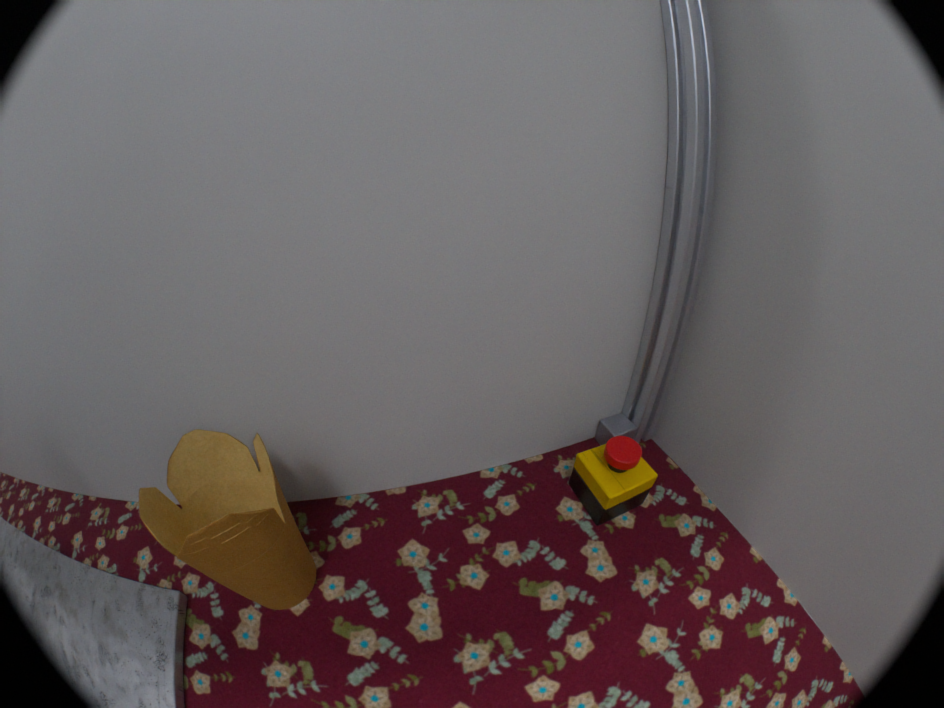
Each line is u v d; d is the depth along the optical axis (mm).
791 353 206
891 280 96
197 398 237
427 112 205
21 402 120
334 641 185
